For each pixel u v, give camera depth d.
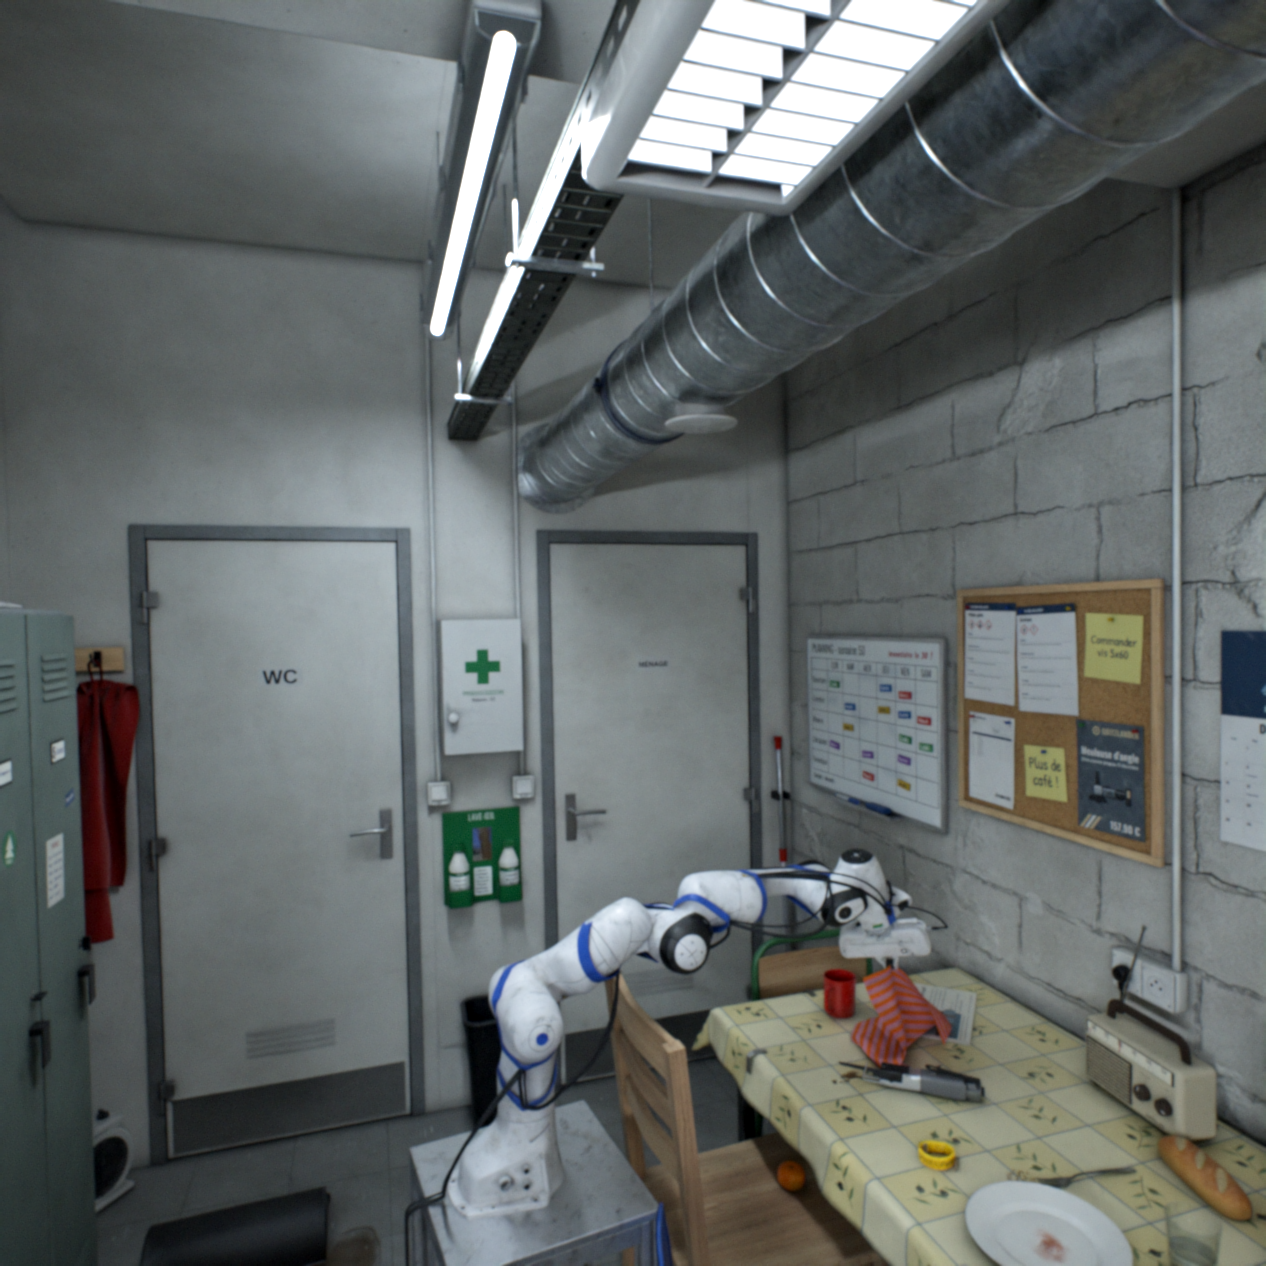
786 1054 1.937
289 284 2.802
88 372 2.634
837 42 0.746
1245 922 1.638
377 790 2.922
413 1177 1.700
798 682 3.318
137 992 2.713
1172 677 1.755
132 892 2.702
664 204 2.541
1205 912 1.717
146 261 2.675
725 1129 2.865
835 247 1.074
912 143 0.890
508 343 1.945
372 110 2.048
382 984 2.941
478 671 2.878
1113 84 0.711
